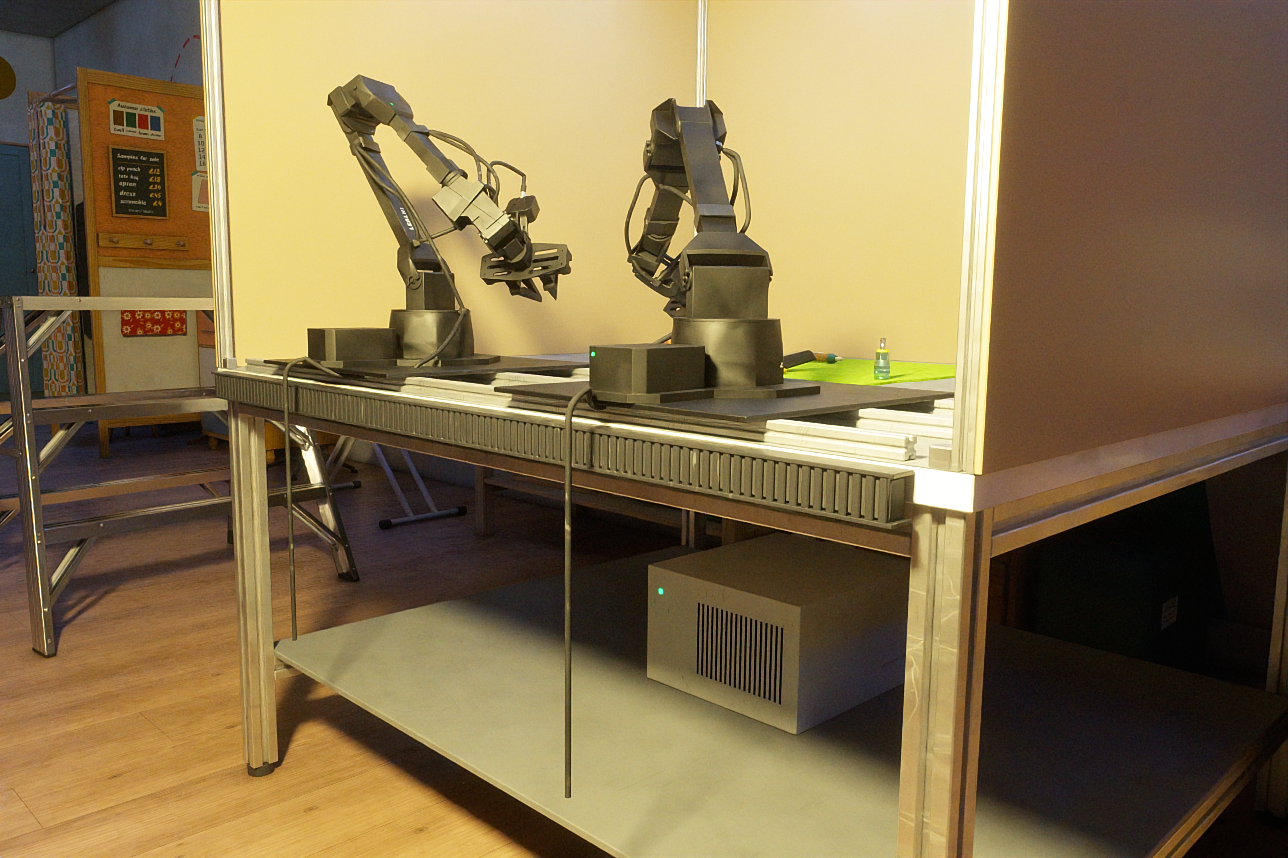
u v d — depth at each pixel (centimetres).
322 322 189.9
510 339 221.4
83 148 517.1
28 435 250.7
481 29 208.0
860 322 227.7
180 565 327.7
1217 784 137.4
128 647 251.3
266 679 183.4
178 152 551.2
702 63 252.2
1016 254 75.8
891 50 216.3
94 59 774.4
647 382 99.6
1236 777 144.2
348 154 190.2
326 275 189.5
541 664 178.3
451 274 159.9
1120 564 210.4
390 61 194.3
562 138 225.8
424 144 152.9
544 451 108.1
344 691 165.3
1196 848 164.1
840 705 158.0
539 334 226.9
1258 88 113.4
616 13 233.3
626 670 175.9
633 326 247.4
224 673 234.8
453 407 120.3
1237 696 167.4
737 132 248.3
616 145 237.4
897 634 168.3
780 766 140.3
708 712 158.4
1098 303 87.7
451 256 208.5
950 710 80.1
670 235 154.0
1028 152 75.5
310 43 182.8
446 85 203.5
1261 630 238.8
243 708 184.4
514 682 169.8
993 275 73.6
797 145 235.9
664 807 128.6
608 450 101.0
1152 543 224.7
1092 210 84.8
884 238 221.4
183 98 550.2
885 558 175.9
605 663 179.1
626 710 158.8
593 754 143.3
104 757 191.7
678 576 165.1
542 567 330.4
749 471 87.7
